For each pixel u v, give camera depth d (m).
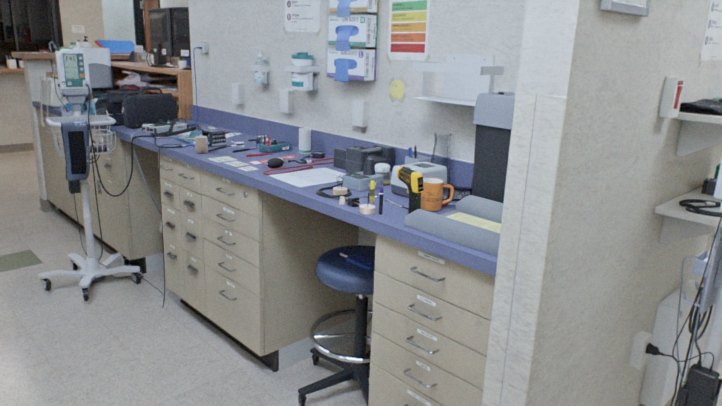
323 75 2.625
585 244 1.430
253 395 2.281
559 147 1.211
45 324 2.777
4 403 2.176
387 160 2.299
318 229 2.436
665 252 1.944
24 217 4.371
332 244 2.516
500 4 1.897
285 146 2.689
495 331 1.415
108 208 3.463
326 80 2.615
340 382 2.251
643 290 1.863
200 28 3.386
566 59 1.170
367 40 2.290
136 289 3.198
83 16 6.929
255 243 2.246
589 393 1.709
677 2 1.507
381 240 1.702
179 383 2.342
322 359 2.559
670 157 1.754
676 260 2.066
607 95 1.325
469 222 1.669
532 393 1.397
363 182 1.998
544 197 1.255
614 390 1.882
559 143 1.209
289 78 2.820
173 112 3.332
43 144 4.318
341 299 2.639
